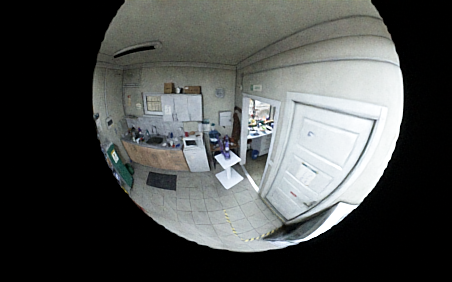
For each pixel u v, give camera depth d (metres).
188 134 1.707
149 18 0.222
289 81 0.848
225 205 0.846
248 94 1.683
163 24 0.388
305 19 0.414
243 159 2.147
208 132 2.194
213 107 2.194
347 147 0.314
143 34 0.347
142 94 1.279
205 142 2.097
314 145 0.592
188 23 0.504
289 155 0.830
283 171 0.856
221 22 0.573
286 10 0.385
